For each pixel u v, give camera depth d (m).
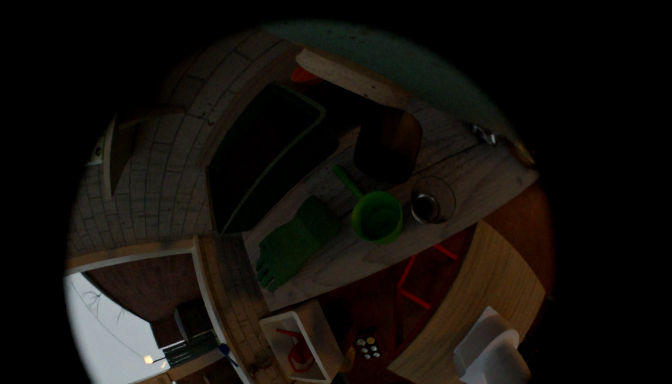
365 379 1.179
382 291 1.024
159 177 0.267
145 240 0.443
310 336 0.667
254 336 0.821
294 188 0.283
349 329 1.043
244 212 0.275
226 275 0.845
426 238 0.172
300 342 0.785
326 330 0.779
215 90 0.131
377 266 0.220
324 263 0.272
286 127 0.208
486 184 0.088
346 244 0.243
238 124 0.254
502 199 0.073
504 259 0.108
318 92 0.134
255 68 0.113
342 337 0.959
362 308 1.129
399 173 0.129
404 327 0.949
